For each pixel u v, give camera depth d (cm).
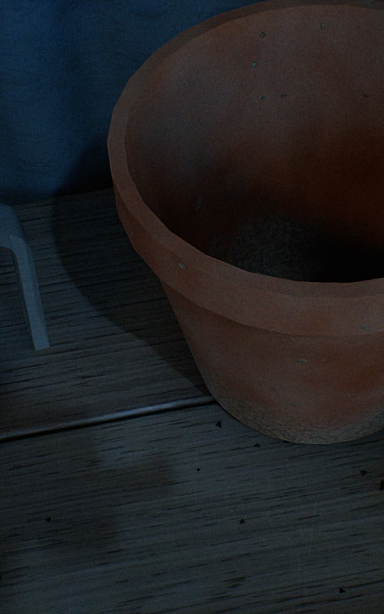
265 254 48.3
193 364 46.6
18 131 51.8
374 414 41.5
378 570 40.2
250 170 45.2
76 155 54.2
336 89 43.1
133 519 42.1
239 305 33.4
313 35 41.7
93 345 47.6
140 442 44.3
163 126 40.4
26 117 50.9
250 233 47.1
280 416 41.4
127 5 47.6
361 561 40.4
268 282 32.6
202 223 44.6
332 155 45.2
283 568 40.5
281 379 38.2
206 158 43.3
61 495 43.0
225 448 43.9
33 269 50.6
